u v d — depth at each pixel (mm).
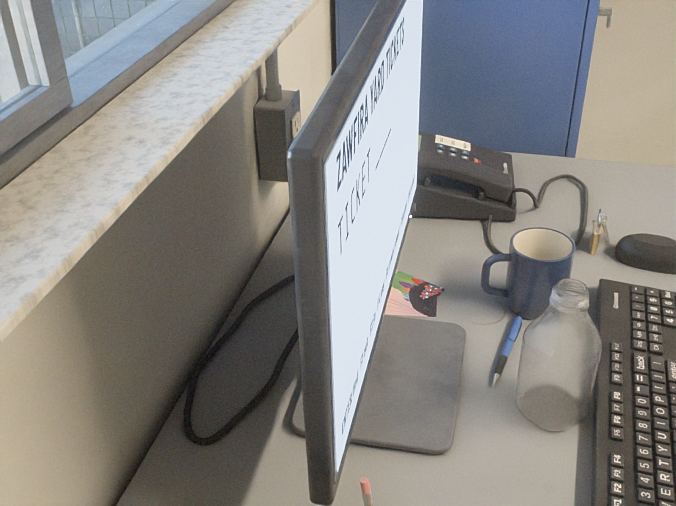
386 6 736
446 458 836
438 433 850
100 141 757
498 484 806
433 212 1236
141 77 896
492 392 918
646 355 934
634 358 929
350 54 629
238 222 1084
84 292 713
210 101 833
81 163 718
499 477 814
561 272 985
